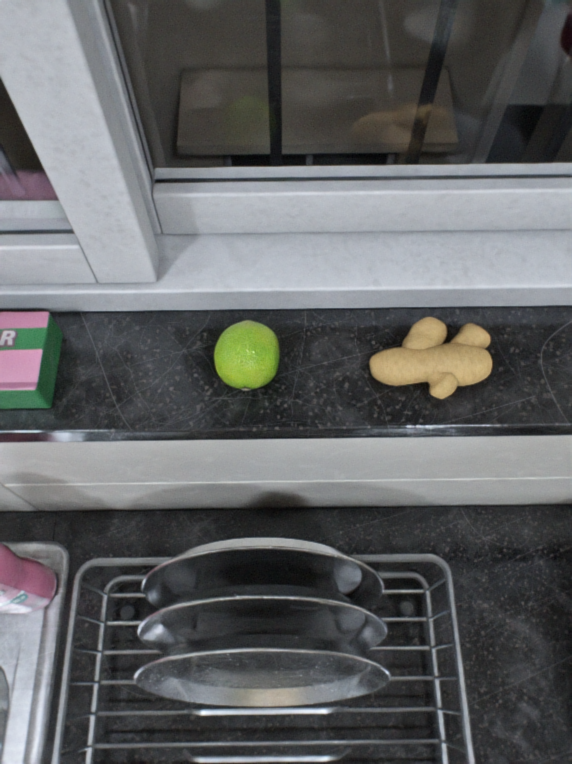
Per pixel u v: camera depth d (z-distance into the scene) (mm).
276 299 435
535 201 415
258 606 467
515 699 574
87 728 566
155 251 419
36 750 555
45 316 411
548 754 556
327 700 541
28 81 282
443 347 408
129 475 548
